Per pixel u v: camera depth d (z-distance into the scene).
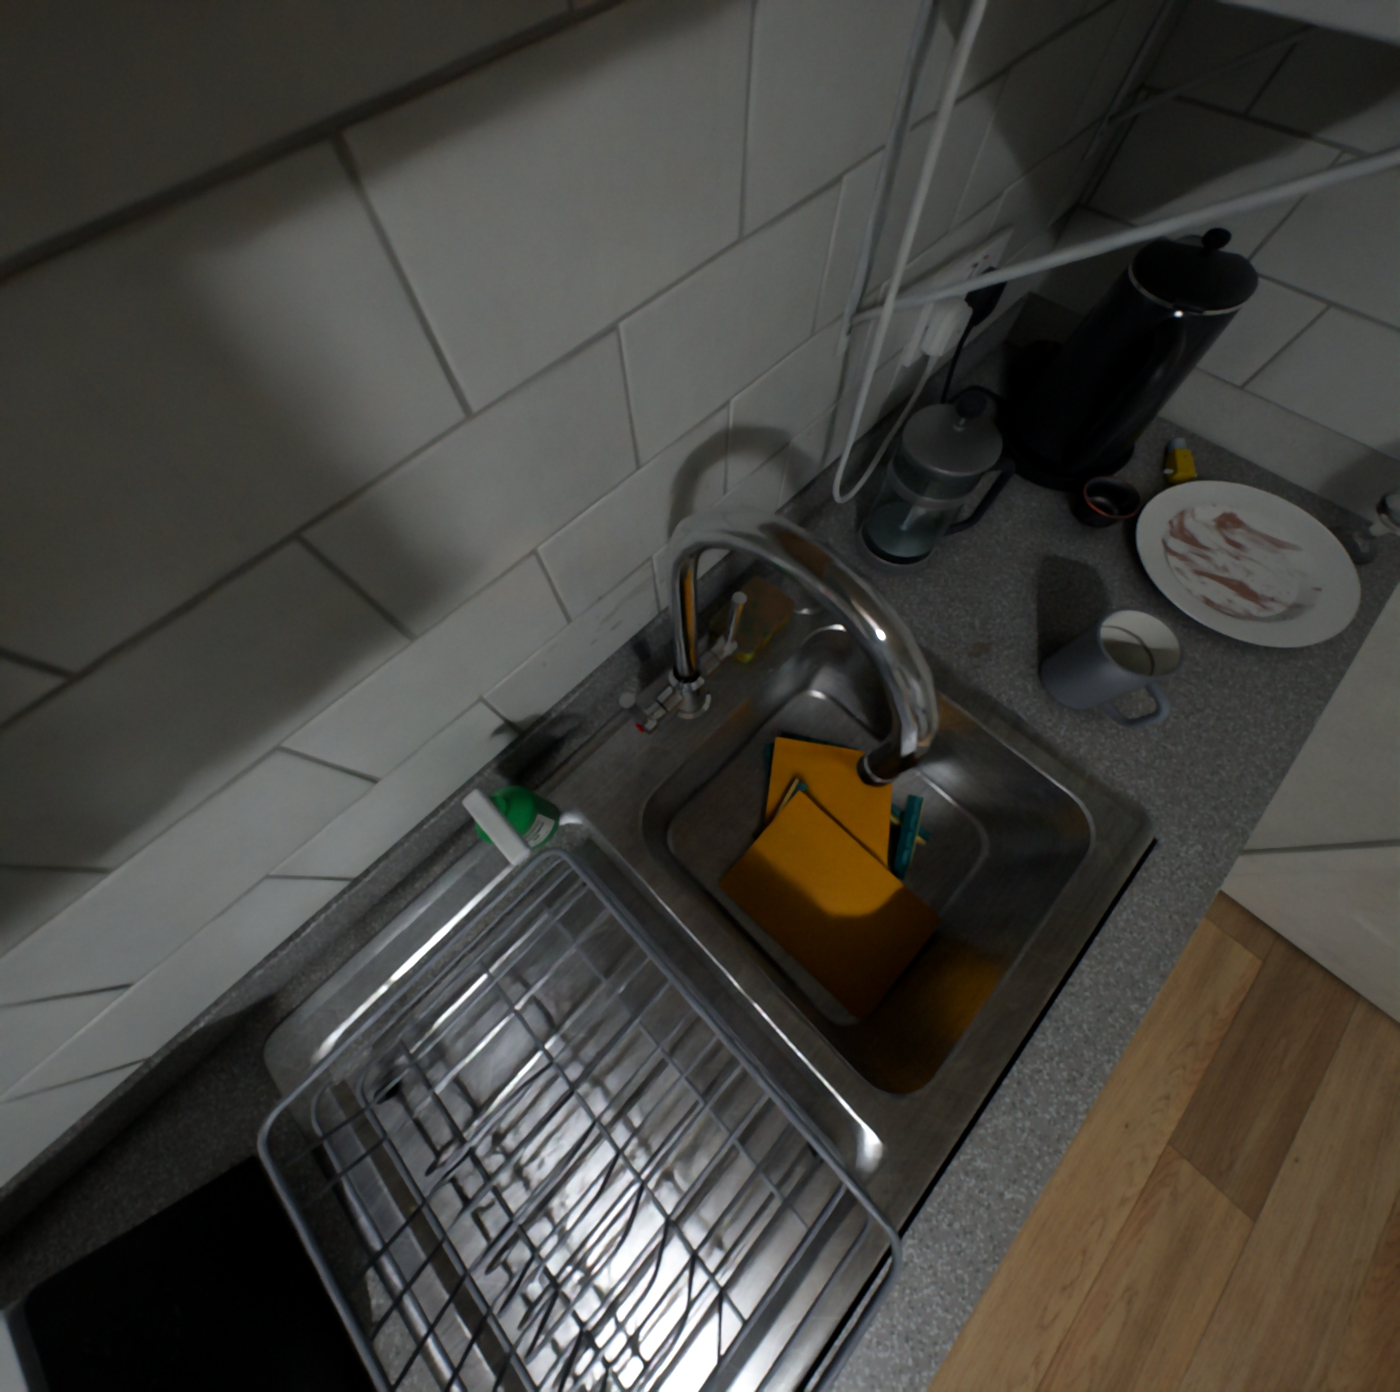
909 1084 0.454
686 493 0.436
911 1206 0.409
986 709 0.567
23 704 0.194
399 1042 0.452
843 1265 0.348
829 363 0.465
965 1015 0.472
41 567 0.172
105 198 0.134
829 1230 0.408
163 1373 0.307
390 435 0.226
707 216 0.270
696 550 0.291
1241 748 0.543
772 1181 0.424
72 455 0.160
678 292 0.289
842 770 0.673
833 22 0.248
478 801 0.386
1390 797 0.865
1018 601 0.621
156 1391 0.300
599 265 0.244
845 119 0.293
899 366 0.586
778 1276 0.383
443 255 0.196
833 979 0.613
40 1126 0.372
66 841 0.243
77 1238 0.422
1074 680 0.532
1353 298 0.551
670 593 0.362
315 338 0.185
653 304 0.282
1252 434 0.685
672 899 0.504
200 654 0.230
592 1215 0.420
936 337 0.554
